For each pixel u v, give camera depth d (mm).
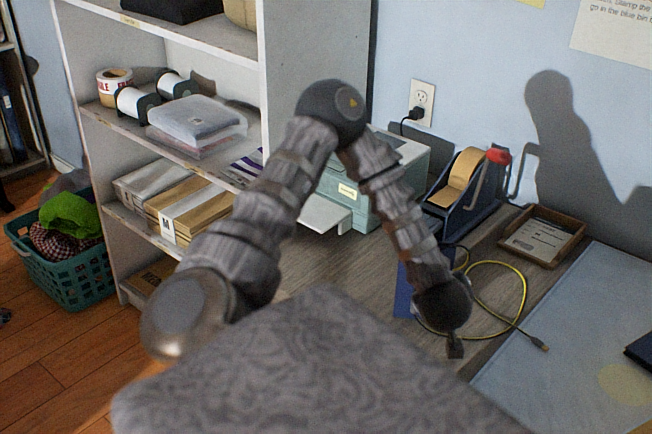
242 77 1954
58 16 1837
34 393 2115
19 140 3192
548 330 1156
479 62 1431
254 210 684
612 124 1289
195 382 491
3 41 2996
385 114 1683
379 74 1639
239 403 475
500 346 1122
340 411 470
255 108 1976
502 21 1353
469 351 1111
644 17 1164
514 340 1134
